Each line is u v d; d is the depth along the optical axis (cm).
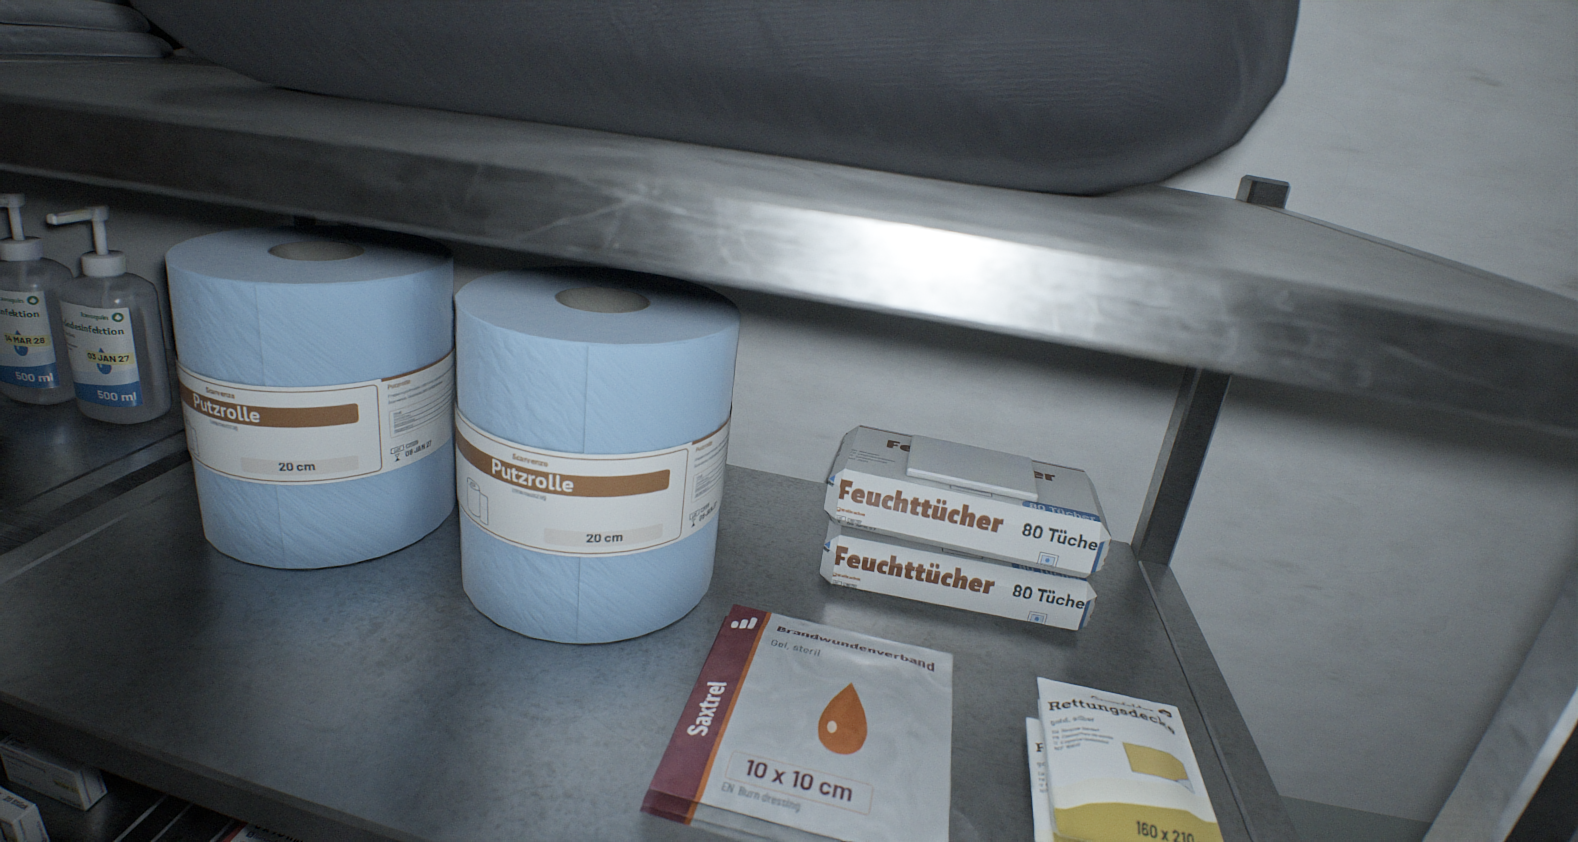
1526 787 25.3
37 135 27.7
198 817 73.6
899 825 38.1
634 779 41.2
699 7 29.7
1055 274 22.8
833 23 29.0
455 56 33.4
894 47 29.1
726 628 50.9
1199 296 22.2
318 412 50.1
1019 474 58.8
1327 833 81.6
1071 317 23.1
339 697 43.5
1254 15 27.1
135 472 61.8
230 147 26.3
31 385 68.3
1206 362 22.9
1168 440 67.6
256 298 46.7
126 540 53.4
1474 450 66.6
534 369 44.2
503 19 31.6
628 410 45.6
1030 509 55.1
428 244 60.7
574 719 44.5
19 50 53.1
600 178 24.4
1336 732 77.7
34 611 45.5
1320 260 28.0
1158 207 40.3
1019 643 56.3
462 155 25.1
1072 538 54.1
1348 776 79.0
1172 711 45.5
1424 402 22.0
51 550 51.0
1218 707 52.1
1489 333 21.0
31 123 27.6
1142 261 22.4
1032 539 54.8
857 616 57.1
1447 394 21.8
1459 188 60.6
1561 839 25.5
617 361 44.3
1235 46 27.2
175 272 47.6
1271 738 79.2
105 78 38.4
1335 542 71.6
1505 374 21.3
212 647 45.4
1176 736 43.5
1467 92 58.3
